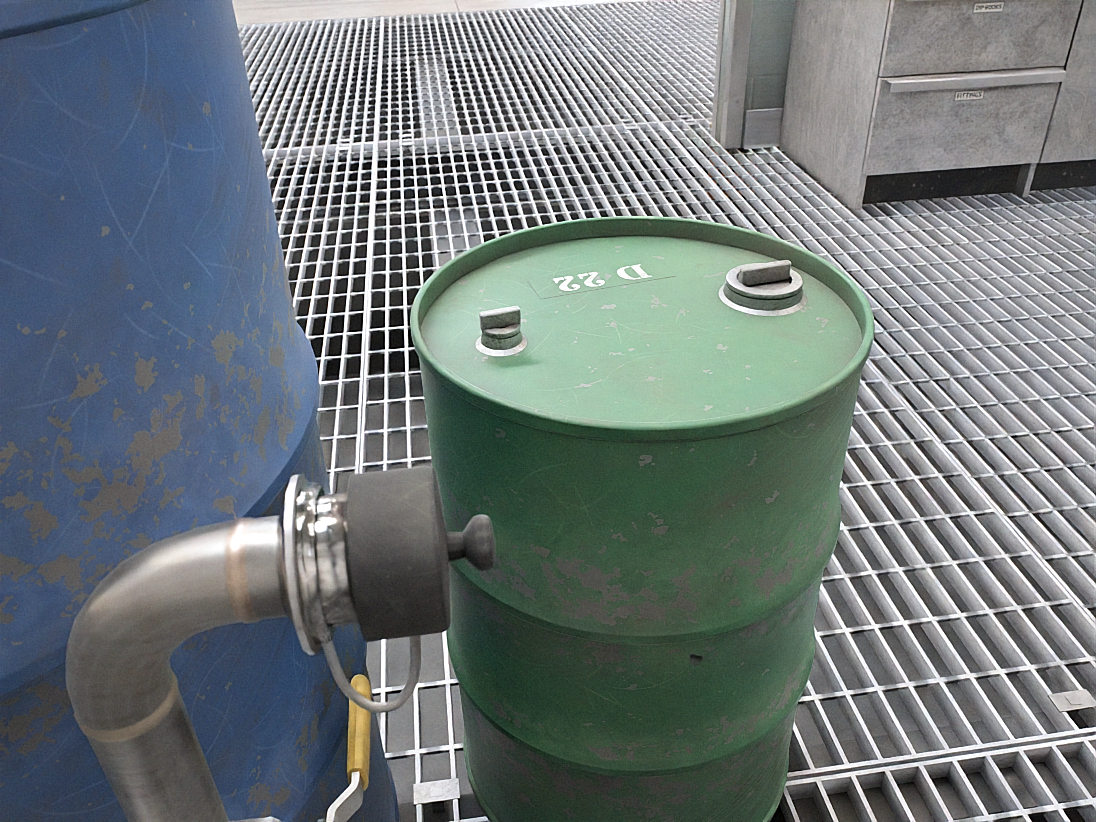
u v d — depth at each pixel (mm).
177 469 513
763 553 714
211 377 525
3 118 379
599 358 731
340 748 769
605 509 666
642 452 633
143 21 435
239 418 558
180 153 474
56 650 475
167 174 466
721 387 690
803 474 693
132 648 331
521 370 720
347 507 323
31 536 450
